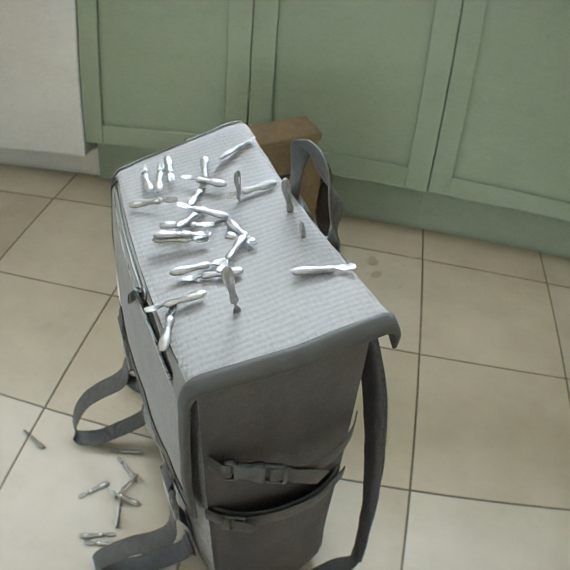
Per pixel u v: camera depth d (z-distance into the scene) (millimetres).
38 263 1380
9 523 854
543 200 1380
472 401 1128
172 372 525
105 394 942
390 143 1396
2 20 1364
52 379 1106
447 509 936
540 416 1100
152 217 669
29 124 1550
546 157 1319
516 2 1119
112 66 1413
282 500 669
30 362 1135
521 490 965
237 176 646
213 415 527
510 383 1168
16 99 1507
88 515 888
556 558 855
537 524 908
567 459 1016
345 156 1436
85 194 1629
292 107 1394
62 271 1362
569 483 973
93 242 1456
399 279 1413
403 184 1446
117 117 1501
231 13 1269
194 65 1374
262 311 541
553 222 1483
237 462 554
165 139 1506
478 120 1309
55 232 1481
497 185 1396
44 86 1468
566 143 1284
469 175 1398
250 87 1375
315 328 511
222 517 627
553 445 1043
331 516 923
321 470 562
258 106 1401
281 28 1278
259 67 1339
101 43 1378
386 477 987
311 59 1310
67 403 1065
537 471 996
